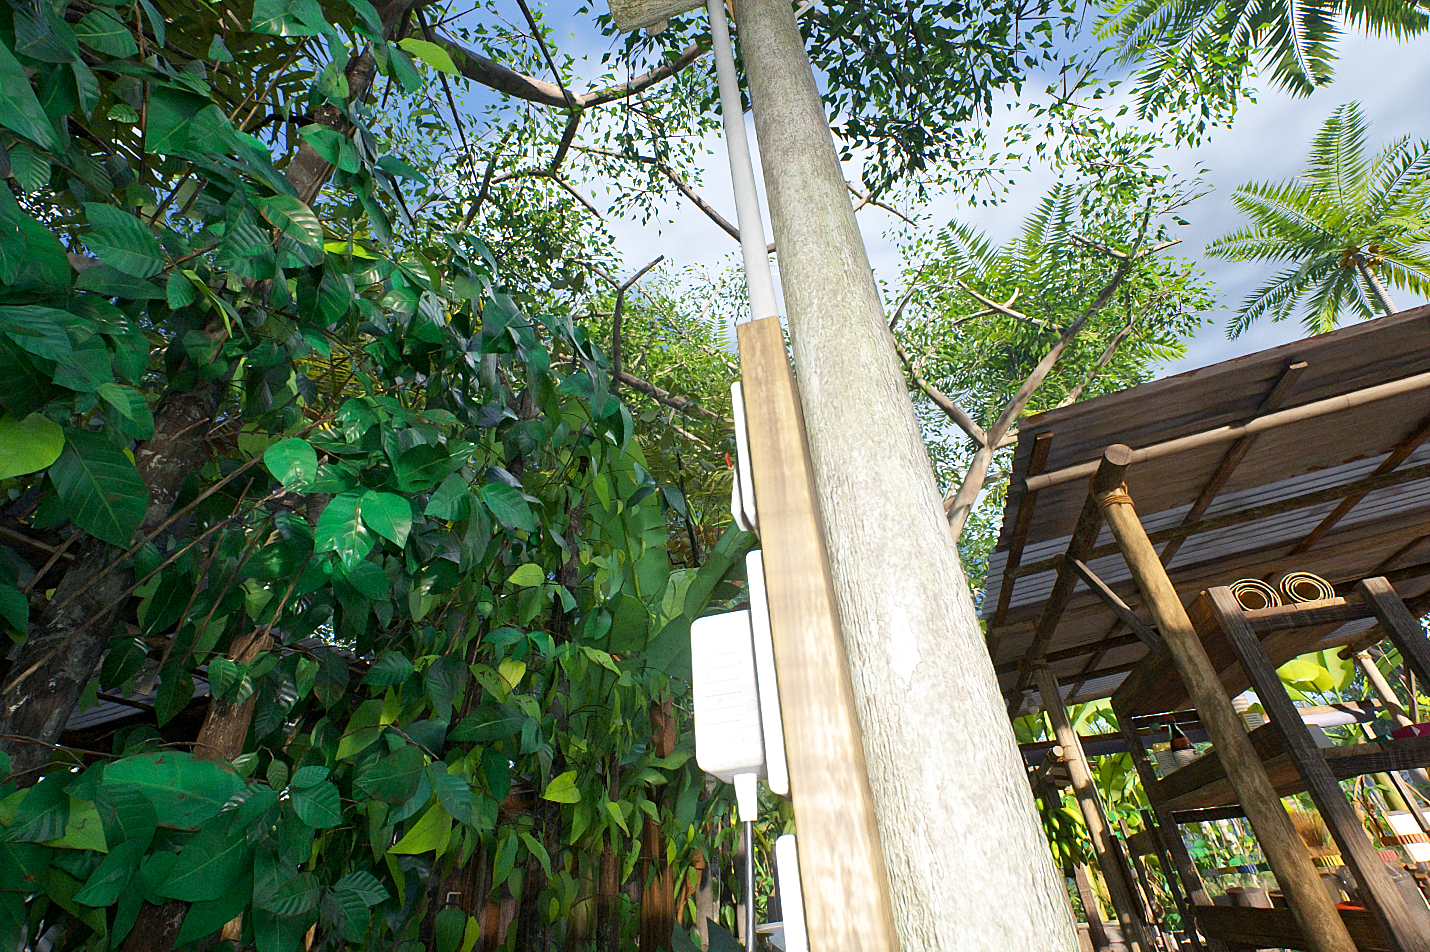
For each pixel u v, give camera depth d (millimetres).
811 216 371
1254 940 1887
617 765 2982
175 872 913
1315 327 20140
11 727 1012
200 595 1320
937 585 240
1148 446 1988
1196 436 1966
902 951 193
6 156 1142
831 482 280
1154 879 9181
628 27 698
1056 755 3027
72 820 814
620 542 3701
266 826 1052
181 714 4095
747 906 218
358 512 1229
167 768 1042
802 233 367
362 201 1546
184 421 1371
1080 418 1919
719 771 231
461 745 1966
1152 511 2488
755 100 476
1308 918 1361
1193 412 1993
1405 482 2426
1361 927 1392
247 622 1559
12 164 847
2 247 799
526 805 6717
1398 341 1854
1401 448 2354
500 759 1808
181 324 1644
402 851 1249
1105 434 1984
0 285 821
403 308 1401
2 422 815
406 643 2013
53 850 837
